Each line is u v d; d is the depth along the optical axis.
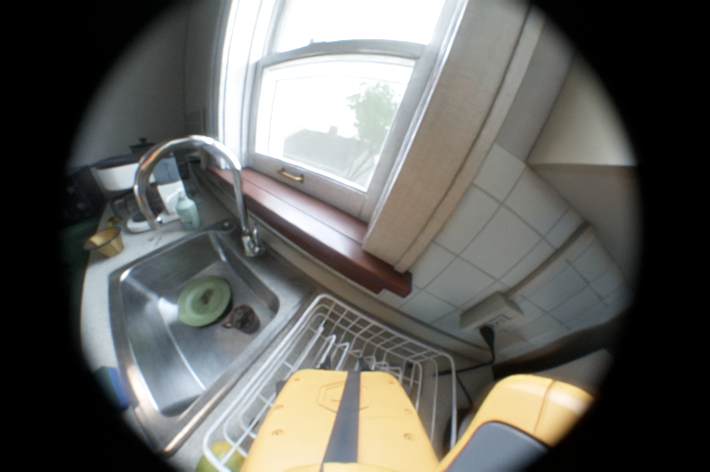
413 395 0.183
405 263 0.218
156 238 0.240
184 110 0.424
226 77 0.210
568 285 0.089
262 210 0.285
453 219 0.170
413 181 0.165
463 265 0.189
